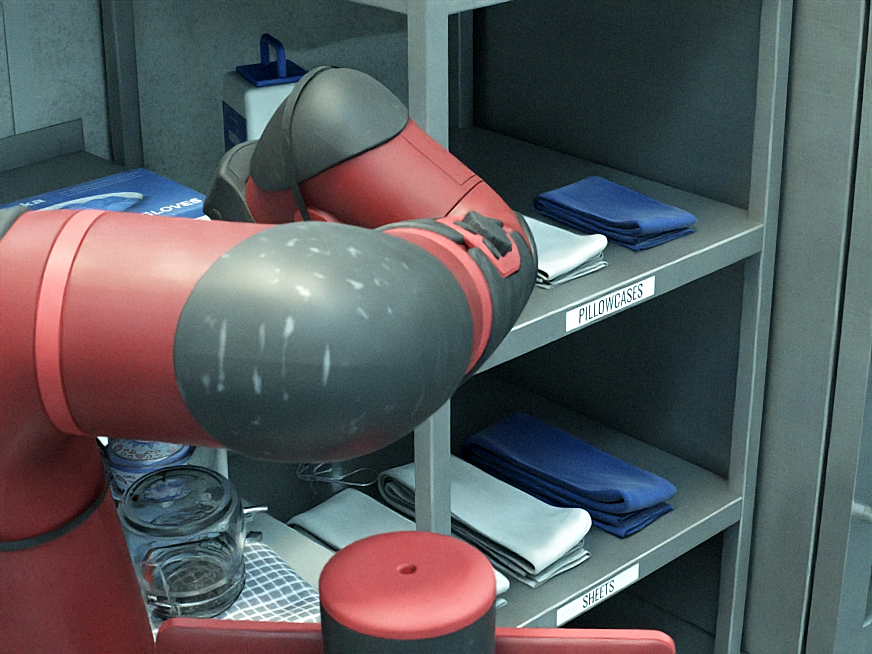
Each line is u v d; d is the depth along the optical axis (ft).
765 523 6.368
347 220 3.635
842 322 5.824
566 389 6.987
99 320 2.293
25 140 5.500
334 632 2.430
